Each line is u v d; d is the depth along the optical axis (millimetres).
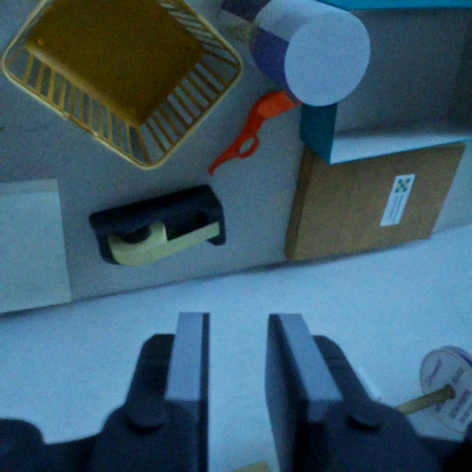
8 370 500
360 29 334
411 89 579
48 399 475
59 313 579
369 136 568
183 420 58
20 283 514
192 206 531
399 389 512
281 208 625
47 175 482
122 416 58
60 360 519
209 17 444
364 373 384
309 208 603
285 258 685
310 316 603
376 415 58
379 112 584
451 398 400
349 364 84
